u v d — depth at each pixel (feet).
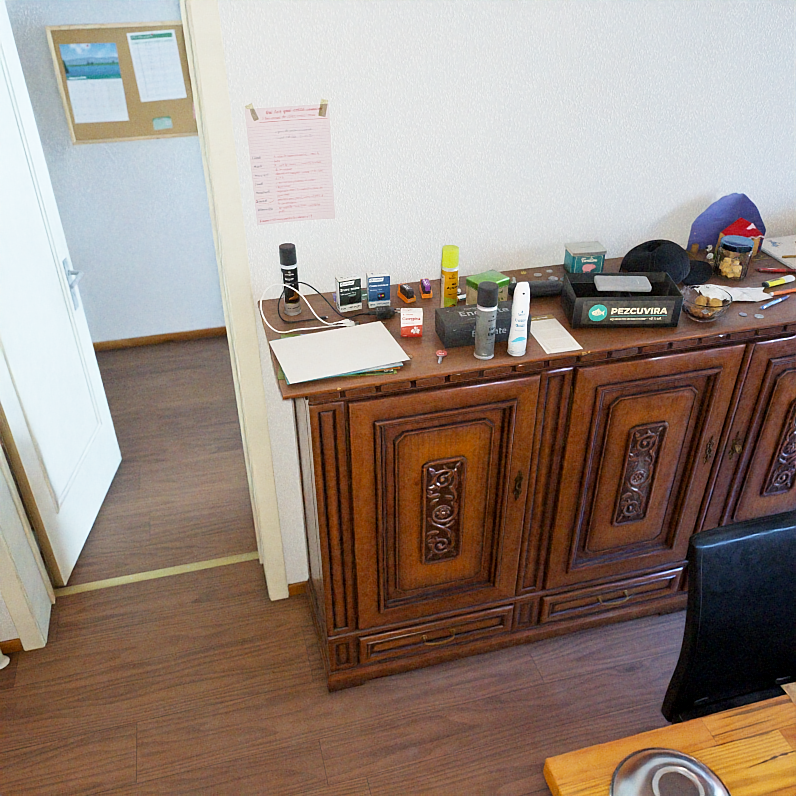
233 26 5.937
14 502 8.388
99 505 10.646
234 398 12.929
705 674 6.236
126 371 13.641
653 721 7.986
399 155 6.824
